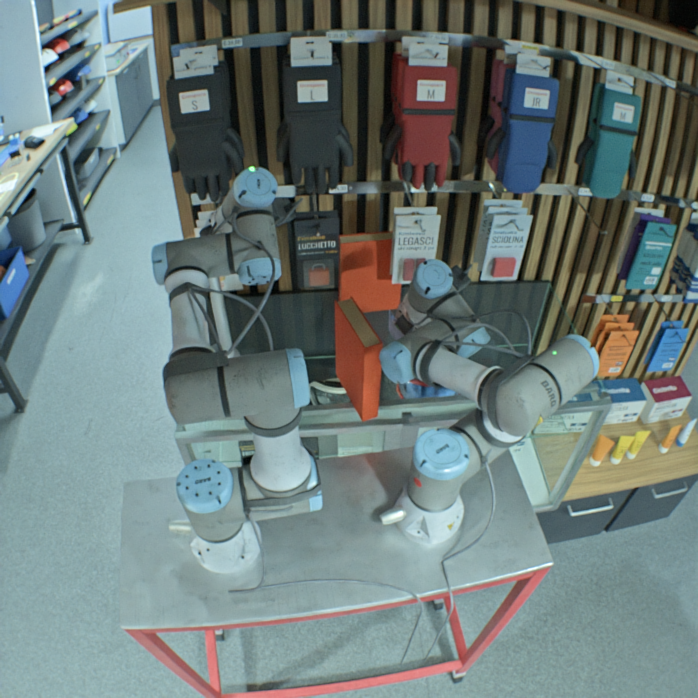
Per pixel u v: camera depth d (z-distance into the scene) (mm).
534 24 983
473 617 1795
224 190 1027
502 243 1197
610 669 1585
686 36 736
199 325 722
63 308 2972
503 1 926
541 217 1348
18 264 2730
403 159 1014
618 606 1767
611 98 914
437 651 1711
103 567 1906
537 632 1734
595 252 1462
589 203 1345
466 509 1022
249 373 674
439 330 863
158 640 965
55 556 1918
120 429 2374
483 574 928
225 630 1765
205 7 903
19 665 1556
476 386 730
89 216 3704
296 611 885
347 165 1016
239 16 931
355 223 1328
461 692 1597
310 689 1446
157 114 5181
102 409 2452
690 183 1270
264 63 1018
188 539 977
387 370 863
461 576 927
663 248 1210
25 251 3062
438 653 1706
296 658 1700
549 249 1423
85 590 1830
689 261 1283
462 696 1586
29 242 3031
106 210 3749
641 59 1000
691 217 1243
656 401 1722
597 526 1839
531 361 723
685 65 990
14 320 2913
